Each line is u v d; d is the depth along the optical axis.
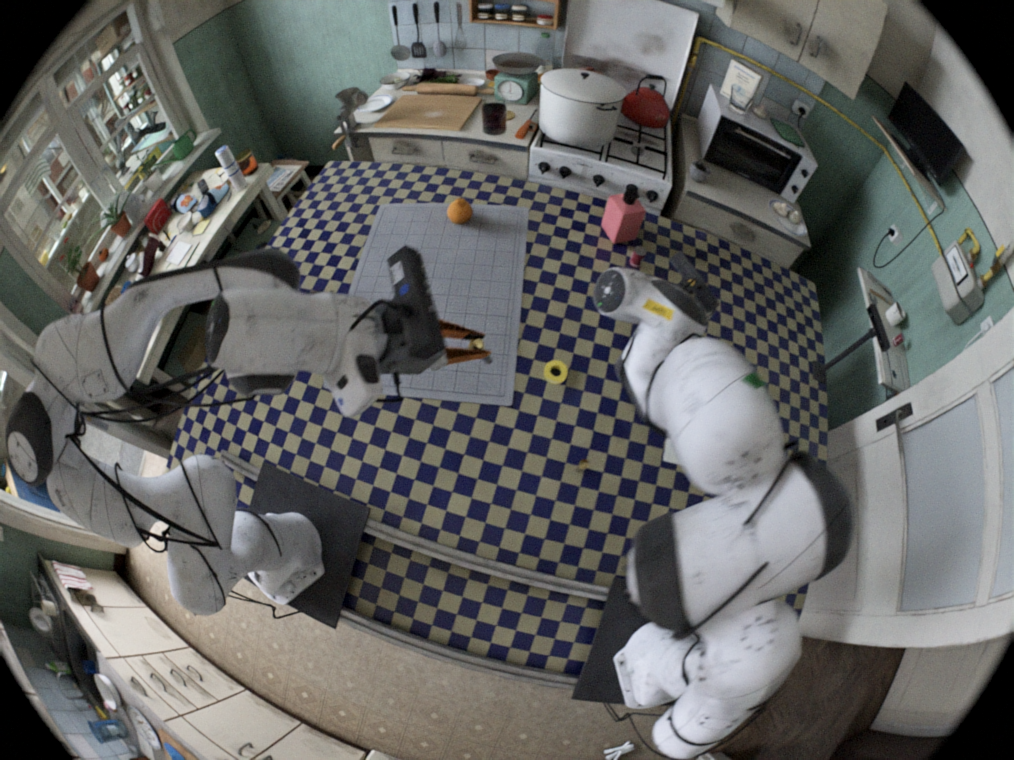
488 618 0.746
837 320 1.438
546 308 0.996
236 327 0.306
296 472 0.848
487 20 1.110
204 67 1.087
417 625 0.737
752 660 0.212
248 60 1.341
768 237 1.220
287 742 0.918
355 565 0.779
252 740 0.795
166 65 0.865
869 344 1.158
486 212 1.108
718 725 0.284
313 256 1.064
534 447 0.877
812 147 1.153
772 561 0.232
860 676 1.122
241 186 1.329
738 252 1.088
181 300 0.367
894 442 0.743
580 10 1.009
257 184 1.390
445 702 1.321
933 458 0.559
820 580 0.994
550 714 1.300
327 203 1.144
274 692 1.263
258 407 0.902
